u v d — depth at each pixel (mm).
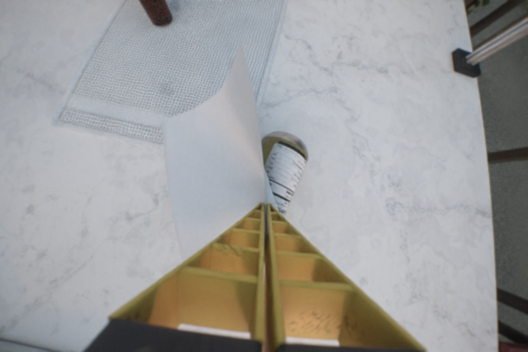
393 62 267
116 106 200
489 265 215
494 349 193
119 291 165
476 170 244
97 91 201
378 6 292
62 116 191
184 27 233
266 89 229
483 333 195
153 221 183
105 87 204
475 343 192
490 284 210
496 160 845
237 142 149
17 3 217
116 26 223
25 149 181
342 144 225
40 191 175
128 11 230
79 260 166
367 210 211
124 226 178
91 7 228
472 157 248
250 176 146
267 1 260
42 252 163
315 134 224
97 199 180
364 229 206
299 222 200
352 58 258
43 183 177
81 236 171
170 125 170
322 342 176
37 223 168
